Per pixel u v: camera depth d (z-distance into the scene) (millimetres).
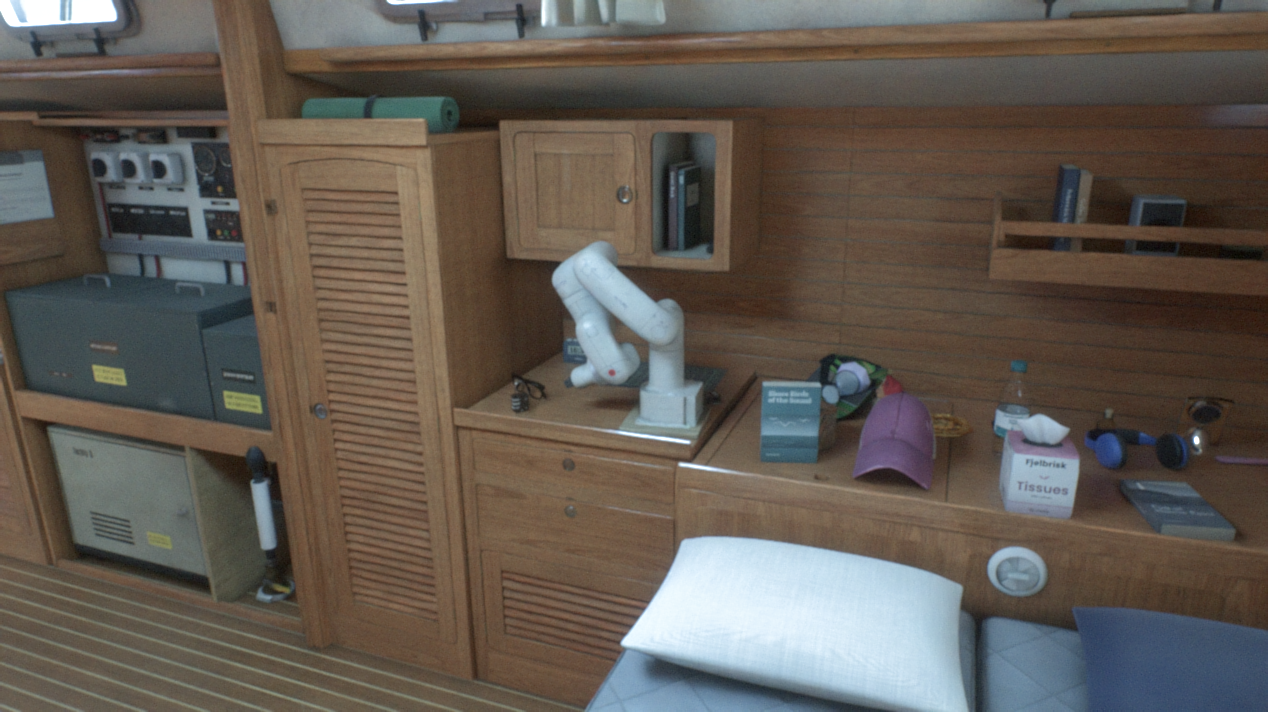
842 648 1260
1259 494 1626
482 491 2056
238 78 1916
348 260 1999
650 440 1828
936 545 1553
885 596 1360
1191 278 1717
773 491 1644
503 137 2075
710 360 2393
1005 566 1509
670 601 1388
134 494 2609
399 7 1827
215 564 2516
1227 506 1580
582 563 2006
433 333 1955
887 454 1647
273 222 2035
